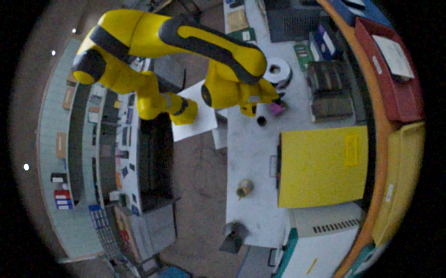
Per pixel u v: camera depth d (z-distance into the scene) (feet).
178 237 5.234
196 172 5.279
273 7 1.255
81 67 0.491
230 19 2.600
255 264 1.995
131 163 3.601
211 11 6.649
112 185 3.970
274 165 1.850
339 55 1.047
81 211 2.225
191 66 6.348
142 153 5.787
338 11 0.431
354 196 0.768
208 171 5.037
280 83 1.849
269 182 1.836
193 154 5.470
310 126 1.668
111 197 3.522
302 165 1.216
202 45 0.650
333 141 1.070
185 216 5.219
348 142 0.961
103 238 2.334
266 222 1.705
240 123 2.210
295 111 1.810
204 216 4.792
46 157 1.431
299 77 1.822
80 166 2.790
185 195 5.375
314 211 1.086
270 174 1.694
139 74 1.355
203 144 5.316
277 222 1.621
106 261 3.106
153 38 0.596
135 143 3.581
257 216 1.800
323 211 1.003
